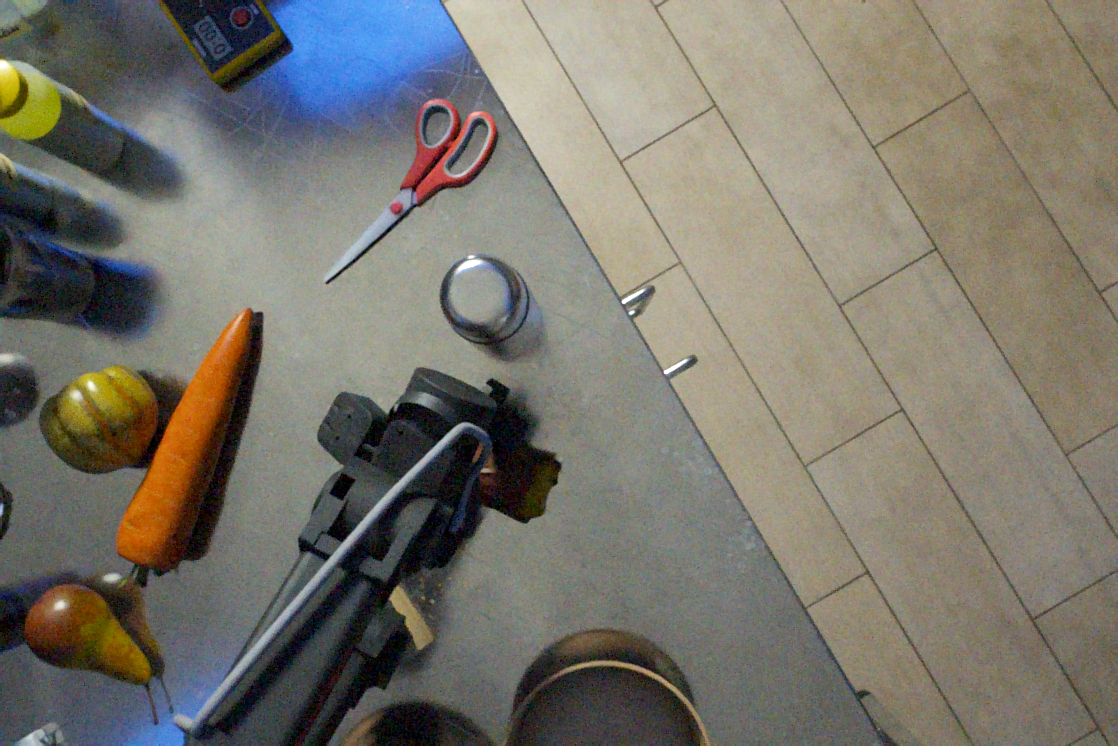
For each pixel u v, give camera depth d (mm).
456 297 707
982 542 1732
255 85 926
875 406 1752
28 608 910
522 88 1810
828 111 1783
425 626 885
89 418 825
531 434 898
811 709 874
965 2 1782
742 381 1765
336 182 918
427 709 889
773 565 882
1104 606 1717
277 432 908
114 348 919
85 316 922
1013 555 1728
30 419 919
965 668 1722
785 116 1786
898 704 1724
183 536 867
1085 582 1720
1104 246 1749
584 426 896
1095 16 1770
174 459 859
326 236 916
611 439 894
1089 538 1724
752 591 882
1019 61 1772
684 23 1803
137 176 927
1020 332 1747
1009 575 1727
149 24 934
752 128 1788
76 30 937
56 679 906
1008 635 1722
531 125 1806
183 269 920
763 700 876
